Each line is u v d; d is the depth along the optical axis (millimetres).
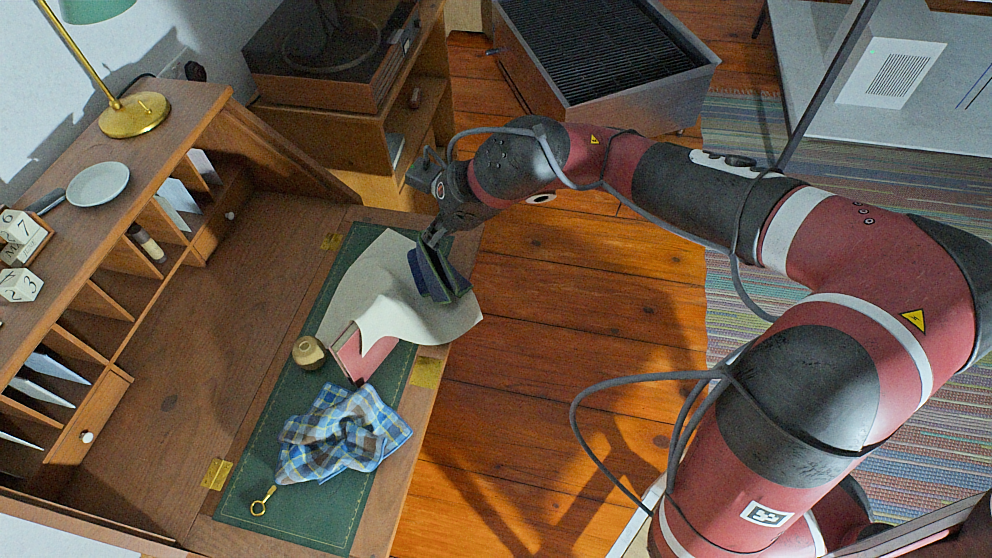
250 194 1246
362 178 1581
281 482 839
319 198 1236
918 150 2269
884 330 332
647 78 2127
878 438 339
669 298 1909
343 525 819
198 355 1009
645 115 2182
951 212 2060
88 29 986
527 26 2394
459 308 1038
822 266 444
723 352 1770
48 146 950
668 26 2304
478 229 1154
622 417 1666
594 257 2034
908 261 372
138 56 1106
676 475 529
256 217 1211
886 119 2069
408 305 935
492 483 1572
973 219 2035
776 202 483
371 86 1299
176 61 1198
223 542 813
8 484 804
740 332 1808
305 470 838
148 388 974
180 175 1081
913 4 2011
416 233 1156
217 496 854
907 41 1881
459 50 2902
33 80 903
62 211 860
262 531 820
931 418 1600
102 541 731
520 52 2340
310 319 1042
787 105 2151
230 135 1125
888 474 1514
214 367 992
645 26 2354
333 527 818
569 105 2036
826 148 2304
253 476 870
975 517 426
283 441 877
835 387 324
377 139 1431
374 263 1069
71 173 915
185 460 892
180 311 1071
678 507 511
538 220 2158
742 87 2587
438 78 1954
